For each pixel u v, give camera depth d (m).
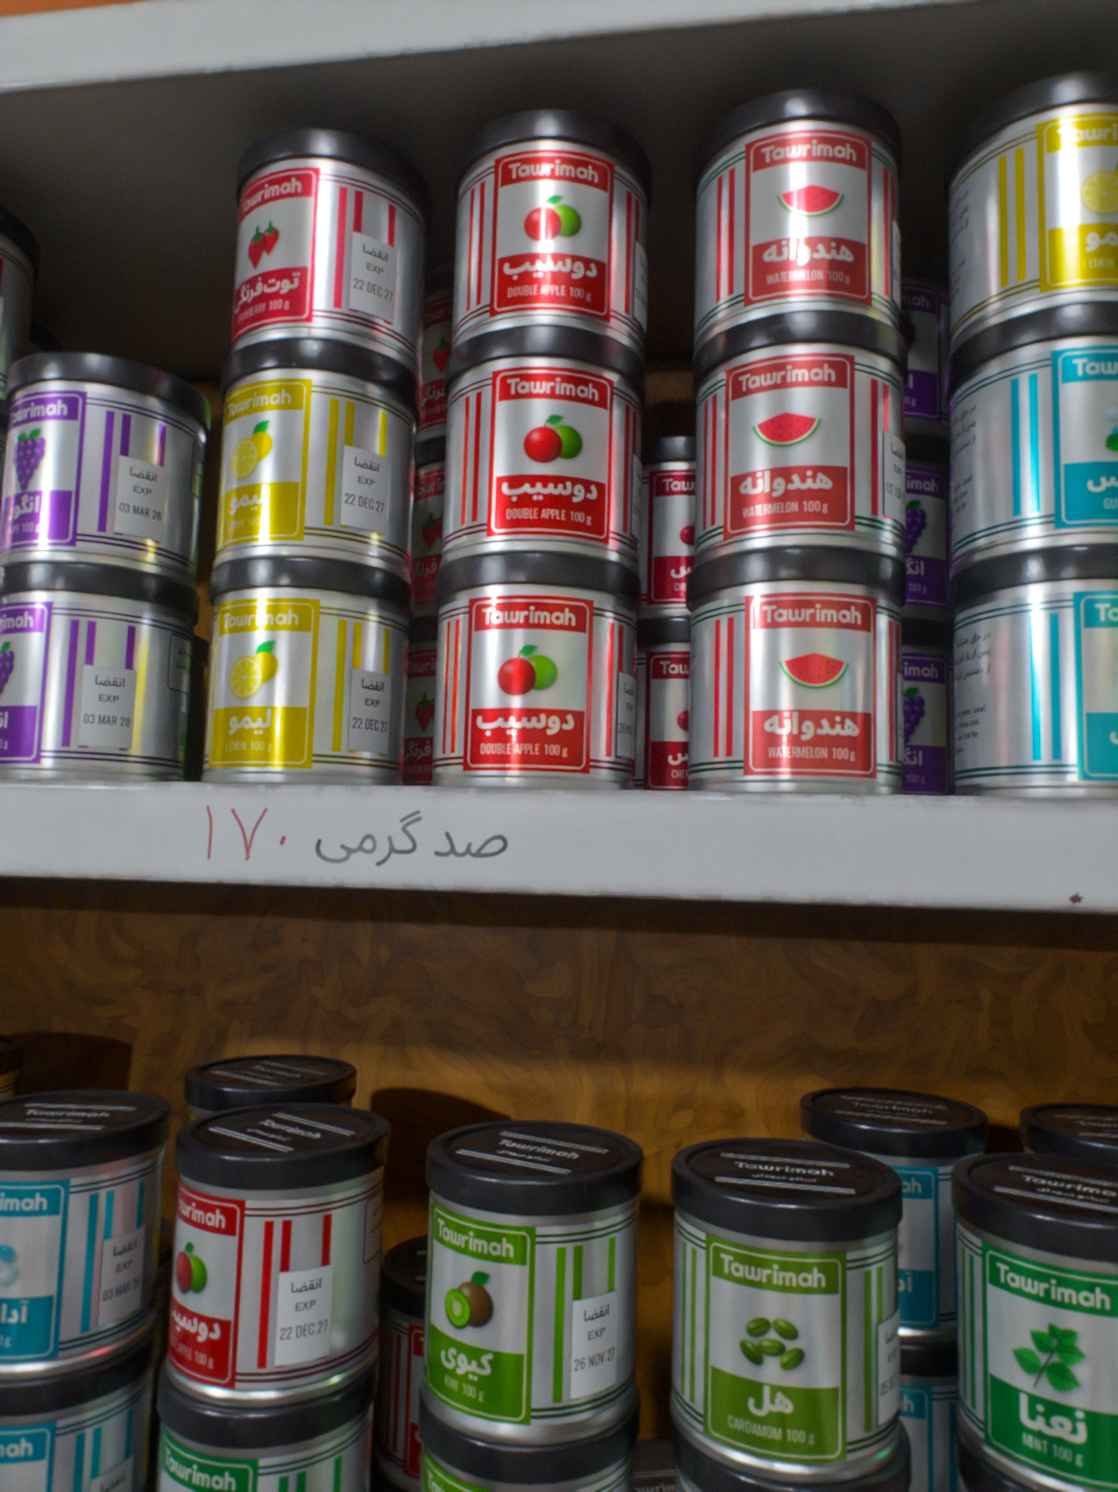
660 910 0.460
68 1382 0.298
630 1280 0.290
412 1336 0.362
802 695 0.277
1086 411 0.276
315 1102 0.376
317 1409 0.287
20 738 0.312
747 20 0.292
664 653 0.368
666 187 0.366
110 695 0.317
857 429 0.285
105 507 0.321
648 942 0.459
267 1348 0.285
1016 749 0.277
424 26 0.306
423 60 0.310
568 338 0.298
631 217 0.316
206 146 0.351
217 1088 0.371
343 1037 0.476
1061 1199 0.274
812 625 0.279
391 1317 0.370
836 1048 0.443
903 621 0.358
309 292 0.312
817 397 0.284
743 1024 0.449
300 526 0.305
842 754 0.276
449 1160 0.290
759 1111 0.445
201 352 0.499
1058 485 0.277
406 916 0.477
